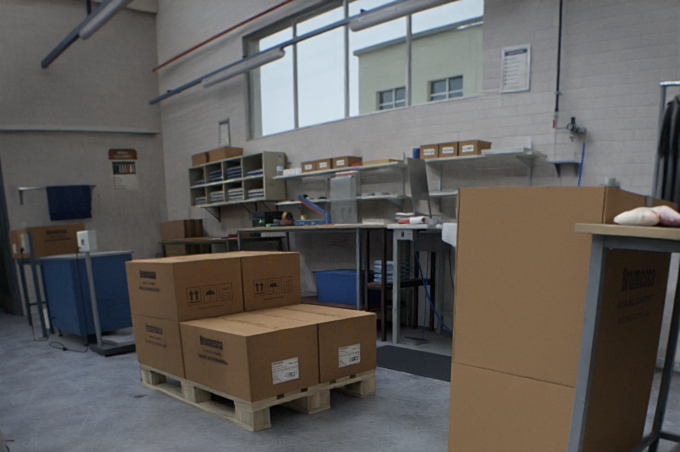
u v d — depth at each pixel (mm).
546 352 1550
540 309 1522
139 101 6716
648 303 1730
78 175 6475
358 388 2929
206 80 5776
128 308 4579
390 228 4013
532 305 1536
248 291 2919
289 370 2508
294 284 3130
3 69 5424
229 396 2523
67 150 6272
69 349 4296
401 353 3877
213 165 6159
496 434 1757
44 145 6051
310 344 2558
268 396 2462
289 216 5198
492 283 1604
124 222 7121
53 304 4698
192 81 6004
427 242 3974
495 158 3838
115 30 6163
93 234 3710
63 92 5994
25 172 5995
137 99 6687
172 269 2571
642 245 1109
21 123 5773
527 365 1606
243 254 3031
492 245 1565
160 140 7111
